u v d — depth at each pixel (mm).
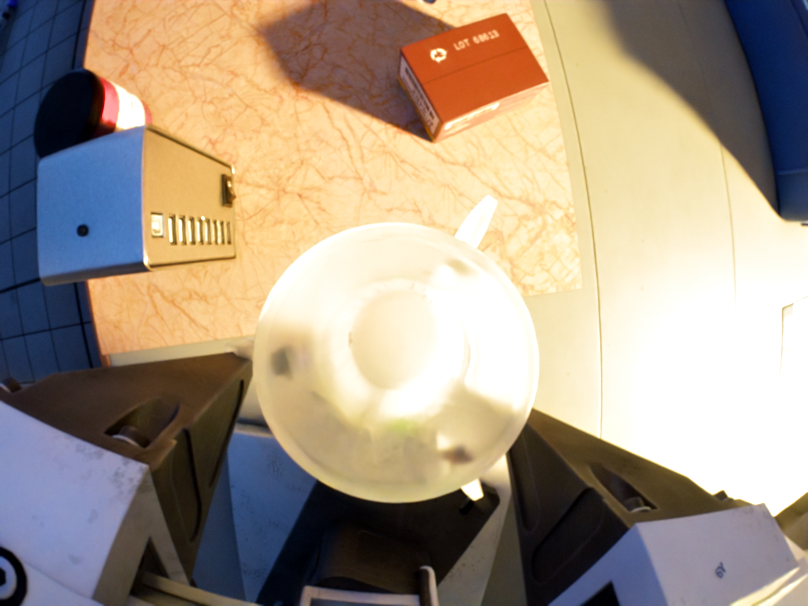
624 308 299
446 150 276
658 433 316
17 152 1102
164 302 281
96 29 243
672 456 321
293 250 281
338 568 227
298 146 271
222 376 85
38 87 1068
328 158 273
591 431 311
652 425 314
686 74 274
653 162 284
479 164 278
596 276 295
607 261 293
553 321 297
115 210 152
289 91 265
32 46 1027
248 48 258
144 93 258
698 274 298
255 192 274
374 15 259
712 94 277
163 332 284
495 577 329
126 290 278
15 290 1180
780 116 253
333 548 250
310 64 263
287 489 290
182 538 57
